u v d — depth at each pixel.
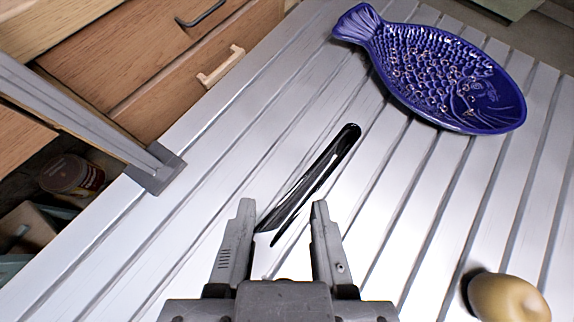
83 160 0.974
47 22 0.270
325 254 0.126
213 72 0.533
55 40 0.285
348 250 0.302
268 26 0.647
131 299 0.268
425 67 0.407
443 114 0.367
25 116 0.314
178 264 0.294
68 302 0.263
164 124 0.538
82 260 0.289
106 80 0.372
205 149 0.338
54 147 0.986
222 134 0.349
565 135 0.389
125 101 0.434
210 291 0.103
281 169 0.335
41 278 0.269
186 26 0.403
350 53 0.438
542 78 0.431
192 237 0.295
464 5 1.674
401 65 0.406
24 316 0.261
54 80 0.336
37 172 0.991
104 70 0.361
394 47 0.416
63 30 0.285
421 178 0.345
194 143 0.351
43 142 0.350
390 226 0.329
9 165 0.331
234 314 0.068
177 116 0.558
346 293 0.106
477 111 0.380
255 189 0.322
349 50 0.425
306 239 0.304
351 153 0.365
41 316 0.257
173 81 0.485
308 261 0.294
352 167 0.344
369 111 0.380
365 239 0.308
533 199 0.344
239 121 0.358
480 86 0.395
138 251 0.292
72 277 0.272
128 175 0.306
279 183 0.328
